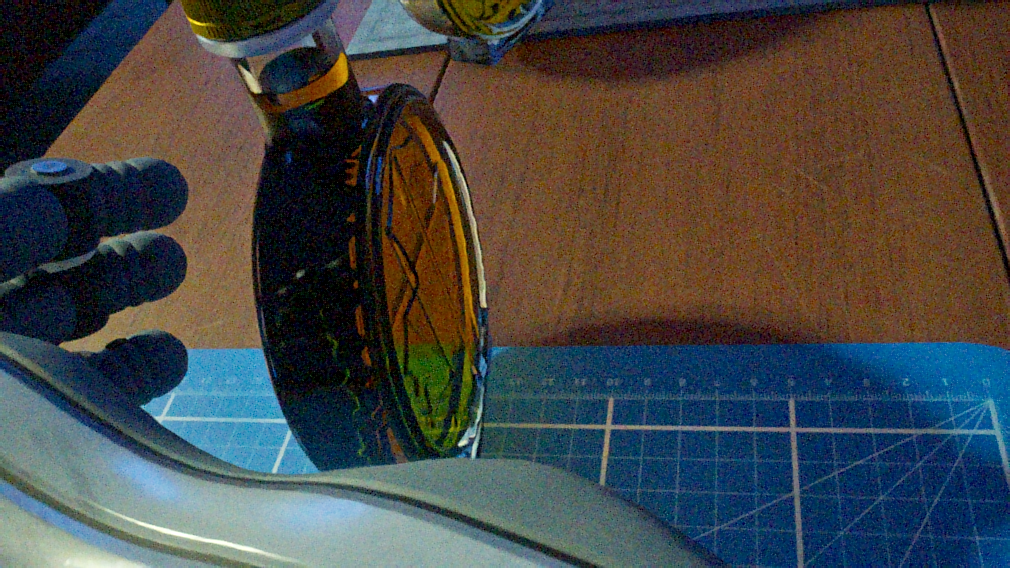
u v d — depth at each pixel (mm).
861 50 348
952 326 246
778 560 208
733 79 354
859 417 230
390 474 54
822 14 372
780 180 305
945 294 255
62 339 132
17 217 113
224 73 462
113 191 127
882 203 286
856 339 251
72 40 1997
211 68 469
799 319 261
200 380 298
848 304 260
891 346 244
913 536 205
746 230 292
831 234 282
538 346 277
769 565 208
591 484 54
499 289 299
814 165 307
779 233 288
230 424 280
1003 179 282
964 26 344
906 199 285
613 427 246
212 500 55
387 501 51
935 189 285
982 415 223
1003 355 233
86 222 125
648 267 290
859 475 219
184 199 135
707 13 386
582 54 393
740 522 218
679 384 251
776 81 346
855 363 243
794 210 293
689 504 224
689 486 228
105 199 126
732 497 223
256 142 404
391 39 436
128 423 65
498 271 305
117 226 129
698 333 266
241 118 423
